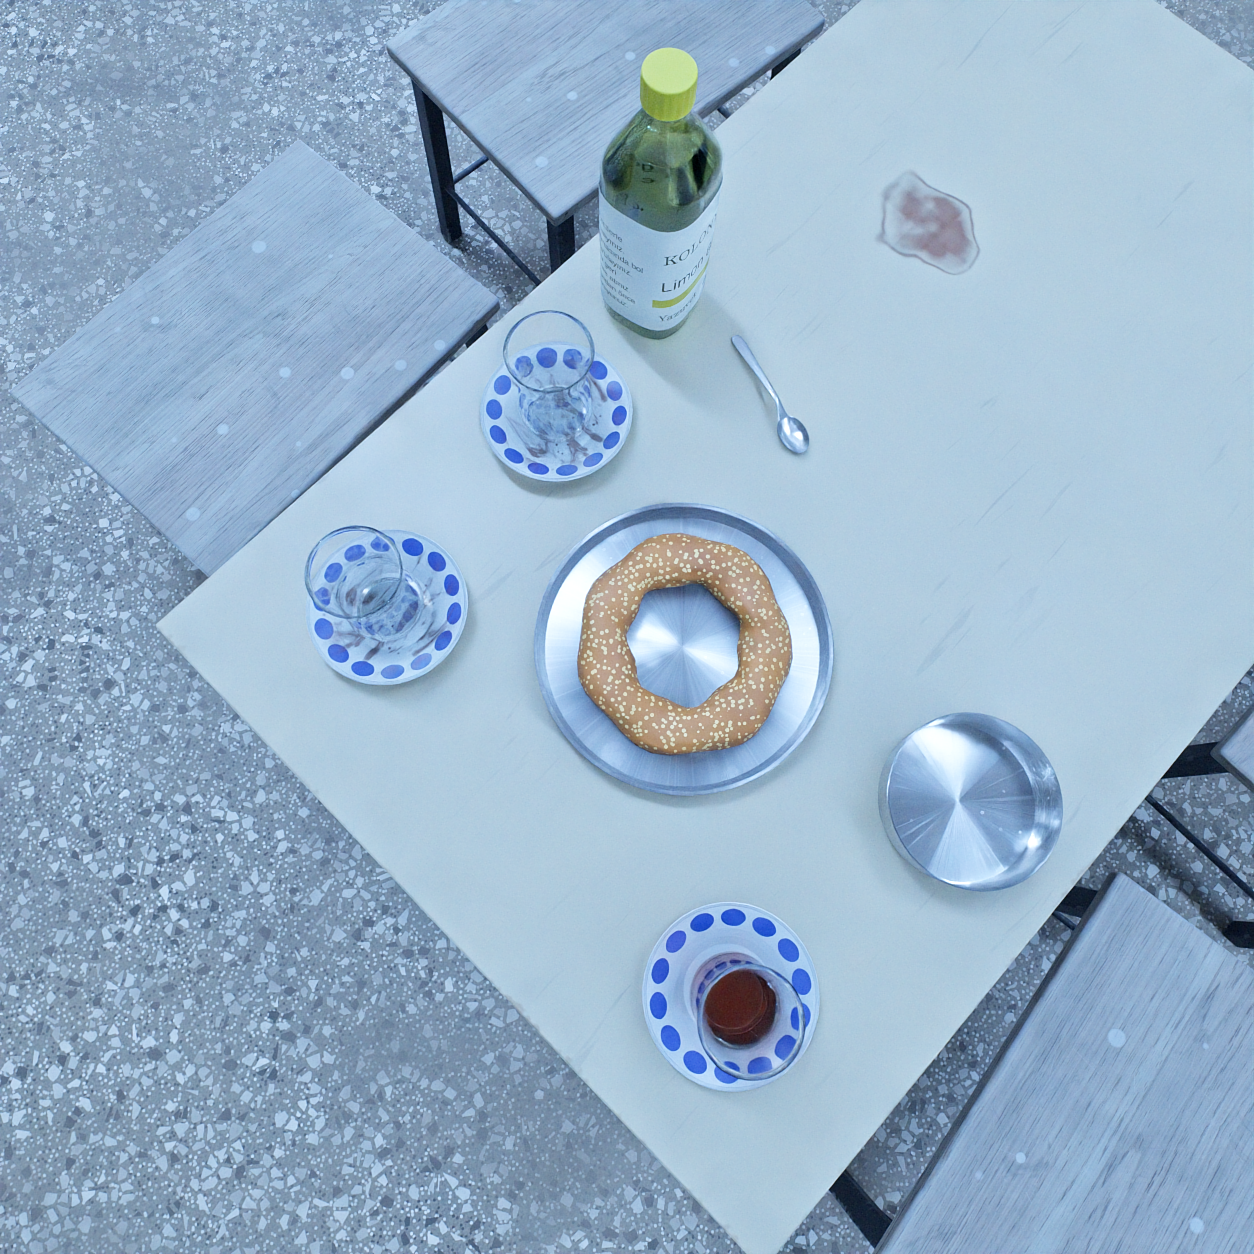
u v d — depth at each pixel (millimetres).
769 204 673
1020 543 612
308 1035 967
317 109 1246
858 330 649
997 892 558
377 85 1256
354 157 1228
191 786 1027
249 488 794
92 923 990
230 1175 934
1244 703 1066
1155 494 622
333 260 849
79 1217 923
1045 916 555
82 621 1070
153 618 1072
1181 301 658
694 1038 528
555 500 615
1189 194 680
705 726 547
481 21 917
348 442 806
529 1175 938
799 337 647
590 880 556
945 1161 676
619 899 554
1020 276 661
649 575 574
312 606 579
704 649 588
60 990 974
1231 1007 704
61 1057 958
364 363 825
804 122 690
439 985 980
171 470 797
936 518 615
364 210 863
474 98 895
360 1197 931
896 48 708
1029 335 650
